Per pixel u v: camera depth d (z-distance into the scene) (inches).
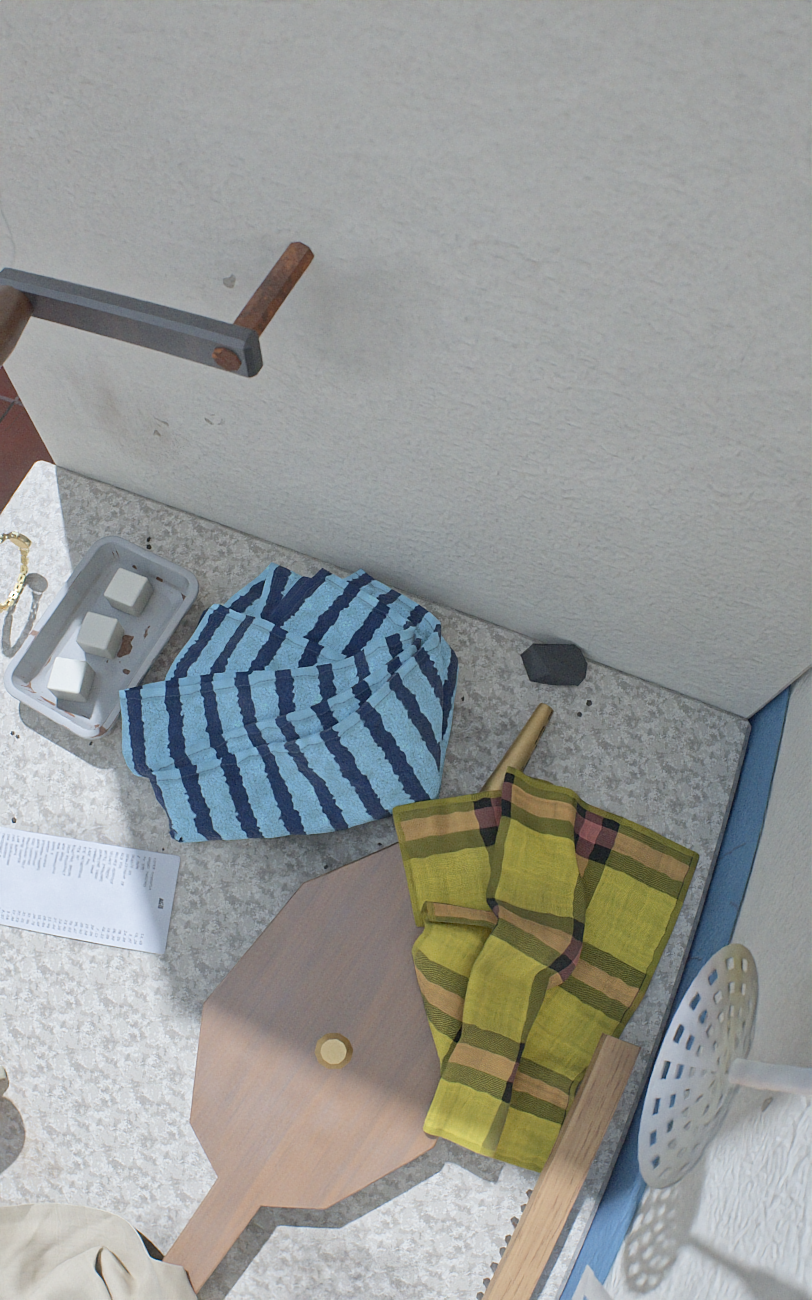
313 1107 19.12
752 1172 13.24
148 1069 20.46
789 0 7.96
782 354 12.99
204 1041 19.64
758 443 15.04
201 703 22.95
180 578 25.10
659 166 10.88
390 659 22.26
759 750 23.65
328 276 15.48
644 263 12.56
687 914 22.50
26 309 14.41
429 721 22.41
